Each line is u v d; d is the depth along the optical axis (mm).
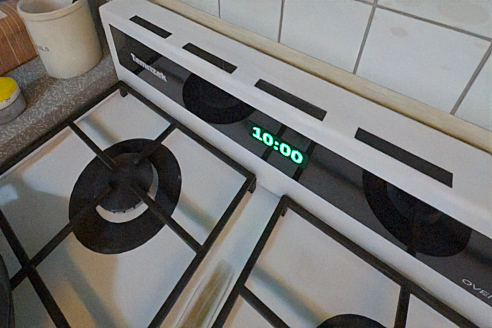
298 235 386
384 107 332
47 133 476
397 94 343
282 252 369
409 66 313
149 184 422
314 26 368
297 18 378
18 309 319
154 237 384
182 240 381
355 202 324
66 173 457
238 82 368
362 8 319
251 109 367
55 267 353
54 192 431
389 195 288
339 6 335
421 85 314
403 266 322
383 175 282
